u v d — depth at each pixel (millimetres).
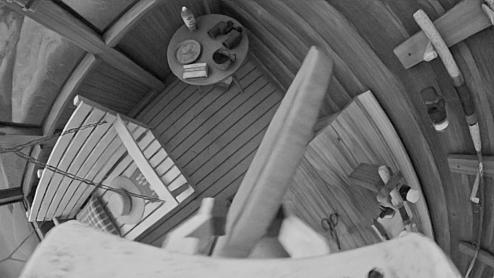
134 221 945
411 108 375
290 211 92
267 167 85
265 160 124
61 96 639
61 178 651
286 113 129
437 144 319
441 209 376
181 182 952
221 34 837
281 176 81
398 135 496
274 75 1202
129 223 948
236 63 827
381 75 417
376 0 257
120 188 932
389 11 248
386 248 51
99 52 649
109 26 621
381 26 296
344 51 488
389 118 495
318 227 548
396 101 420
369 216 536
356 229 538
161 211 948
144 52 979
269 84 1376
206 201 99
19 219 1810
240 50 828
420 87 297
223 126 1386
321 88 87
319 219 549
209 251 627
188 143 1400
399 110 426
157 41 982
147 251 54
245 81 1388
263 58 1147
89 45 568
